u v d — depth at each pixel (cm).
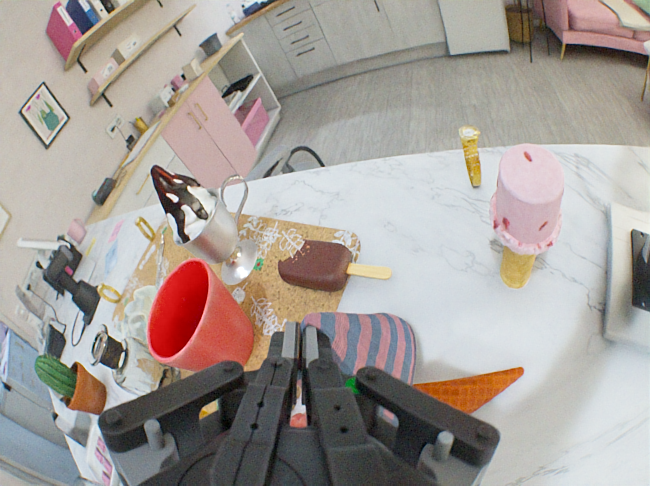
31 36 85.0
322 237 36.9
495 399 18.8
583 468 11.0
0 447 63.6
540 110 136.6
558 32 134.1
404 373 19.4
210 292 26.2
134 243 66.9
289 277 33.0
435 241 29.6
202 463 5.7
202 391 8.4
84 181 139.5
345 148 199.2
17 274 95.9
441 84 192.4
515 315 21.5
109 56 144.6
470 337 22.8
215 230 33.9
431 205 32.2
